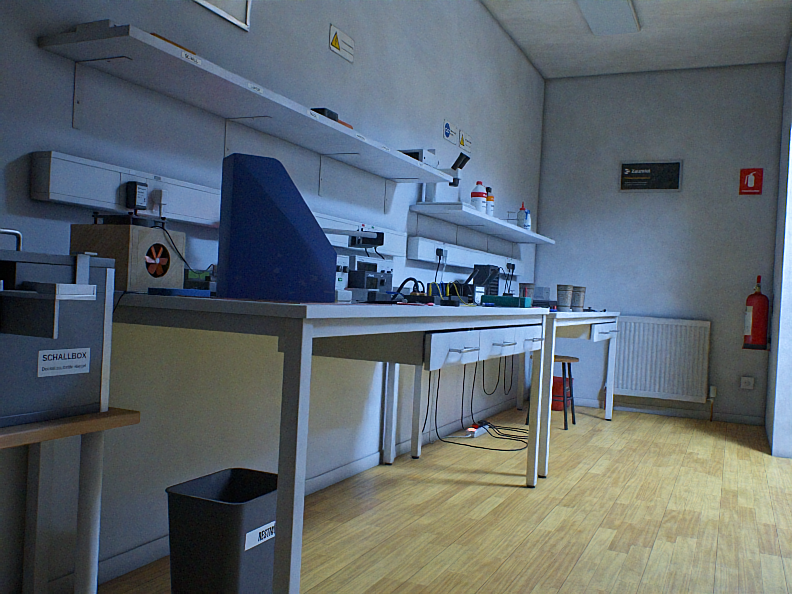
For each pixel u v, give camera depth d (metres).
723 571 2.299
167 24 2.082
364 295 2.200
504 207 5.133
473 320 2.353
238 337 2.457
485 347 2.455
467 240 4.472
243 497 1.976
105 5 1.879
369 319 1.684
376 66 3.261
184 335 2.215
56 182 1.701
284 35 2.606
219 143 2.316
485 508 2.852
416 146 3.704
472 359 2.339
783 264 4.187
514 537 2.523
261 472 1.958
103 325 1.381
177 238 1.746
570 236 5.868
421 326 1.965
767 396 5.133
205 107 2.206
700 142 5.478
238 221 1.586
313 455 2.943
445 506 2.851
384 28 3.313
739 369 5.352
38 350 1.254
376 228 3.207
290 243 1.643
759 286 5.064
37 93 1.712
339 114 2.988
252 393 2.546
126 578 2.005
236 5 2.345
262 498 1.728
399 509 2.779
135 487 2.064
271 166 1.617
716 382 5.414
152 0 2.025
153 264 1.685
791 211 4.162
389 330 1.784
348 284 2.464
